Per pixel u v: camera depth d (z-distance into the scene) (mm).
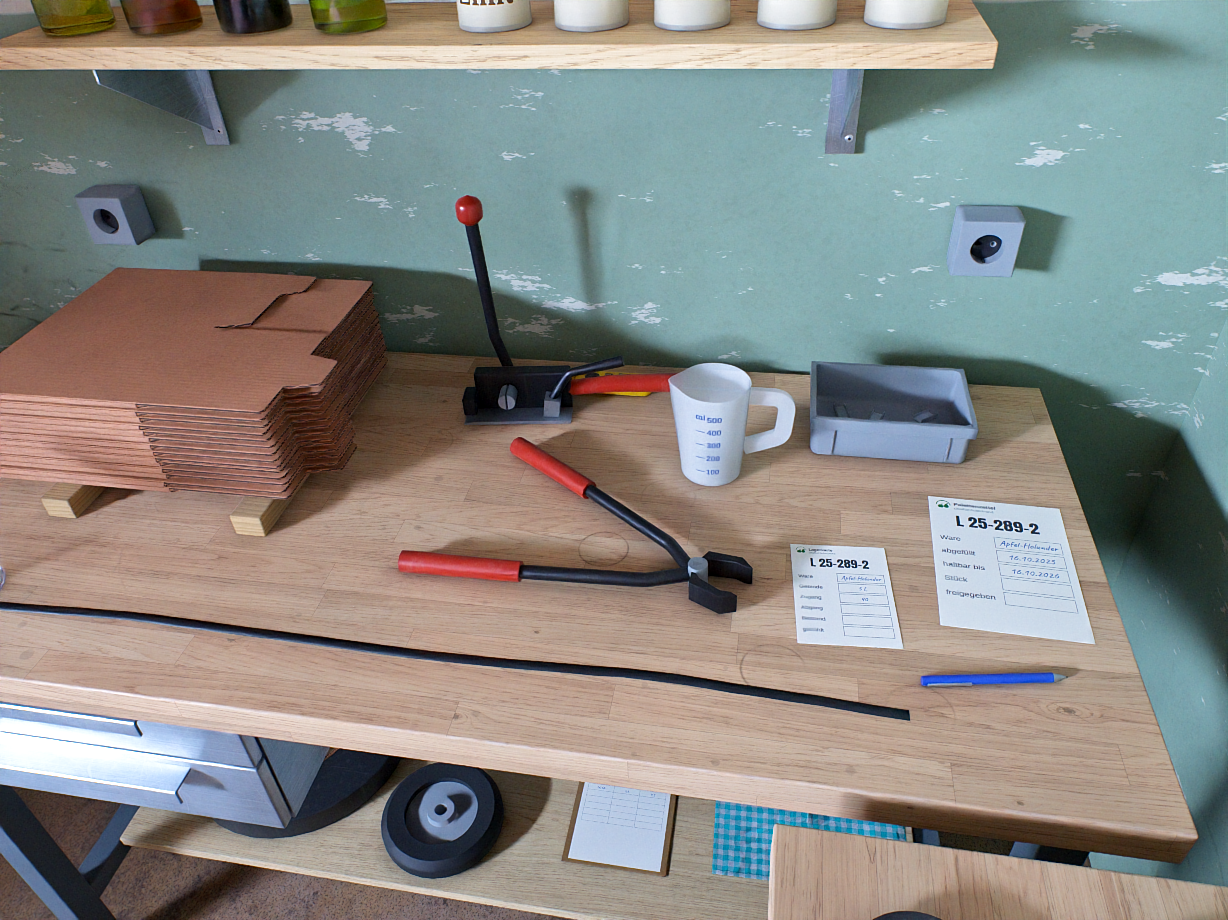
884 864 712
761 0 912
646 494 1119
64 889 1390
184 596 1015
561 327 1374
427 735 854
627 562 1025
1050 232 1155
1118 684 861
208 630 971
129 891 1636
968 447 1163
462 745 853
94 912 1459
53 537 1107
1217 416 1186
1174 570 1274
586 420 1252
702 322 1325
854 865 713
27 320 1562
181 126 1285
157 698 903
